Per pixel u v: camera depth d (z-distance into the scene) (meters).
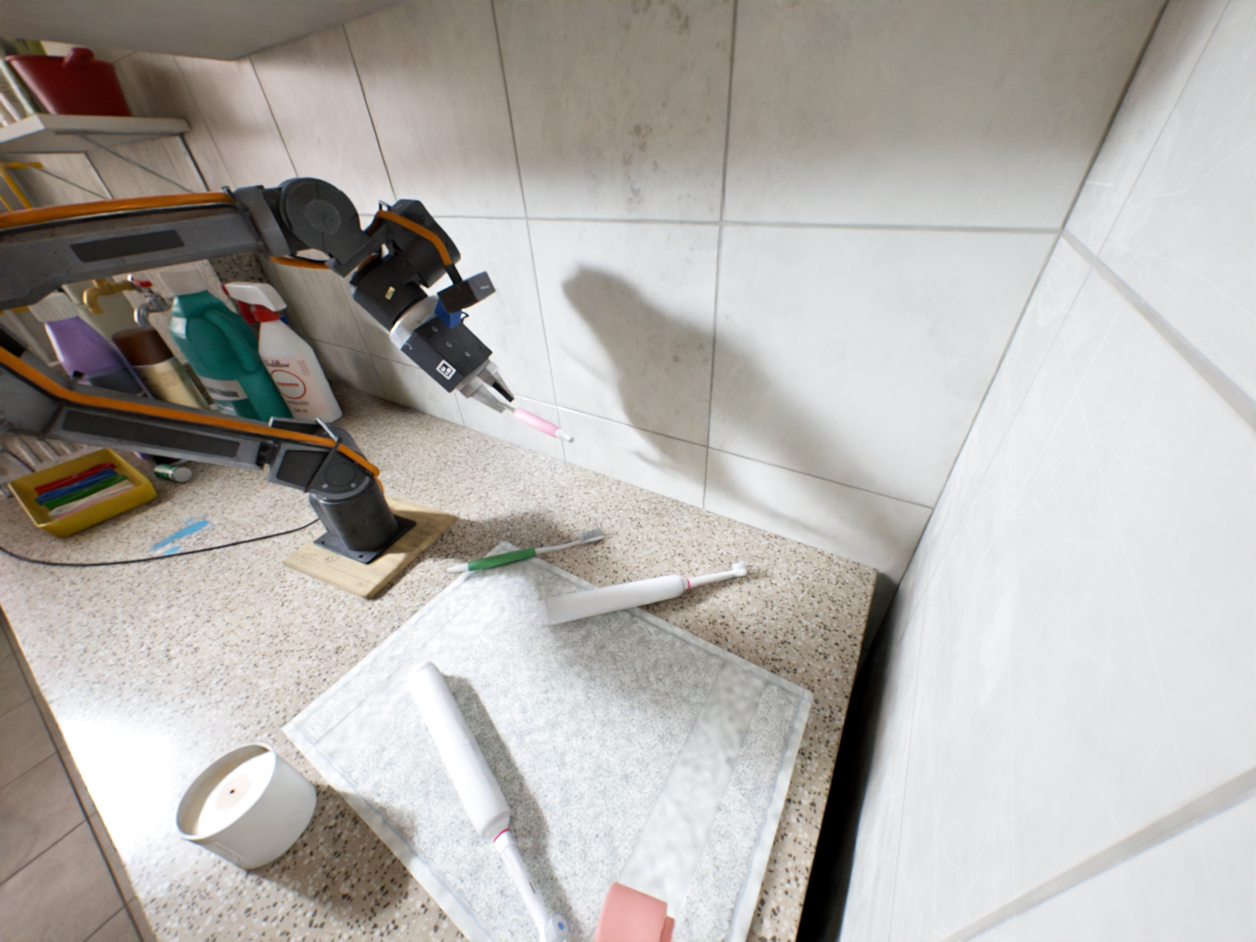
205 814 0.293
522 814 0.329
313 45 0.565
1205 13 0.186
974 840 0.156
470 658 0.435
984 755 0.169
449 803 0.336
